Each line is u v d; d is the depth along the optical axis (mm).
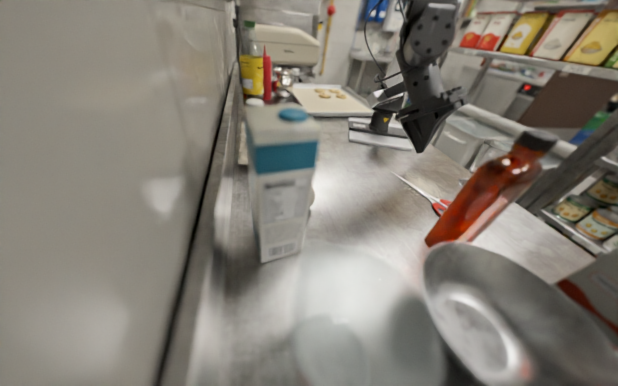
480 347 240
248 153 240
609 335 227
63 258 79
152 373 137
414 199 455
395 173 532
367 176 510
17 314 63
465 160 1466
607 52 935
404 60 370
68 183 83
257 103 700
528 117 2318
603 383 184
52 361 73
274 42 1177
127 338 114
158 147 165
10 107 65
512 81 2584
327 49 2919
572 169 1006
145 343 131
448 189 495
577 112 2392
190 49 275
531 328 241
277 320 250
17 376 62
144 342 130
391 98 446
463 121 1474
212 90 421
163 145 174
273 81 918
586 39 978
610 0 1720
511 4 3030
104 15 110
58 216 78
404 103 3696
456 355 192
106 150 106
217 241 238
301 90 1089
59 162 80
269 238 275
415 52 302
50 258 74
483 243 372
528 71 2714
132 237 124
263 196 225
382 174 523
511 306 259
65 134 83
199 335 154
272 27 1149
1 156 62
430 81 357
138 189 133
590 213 1055
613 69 911
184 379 134
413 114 395
